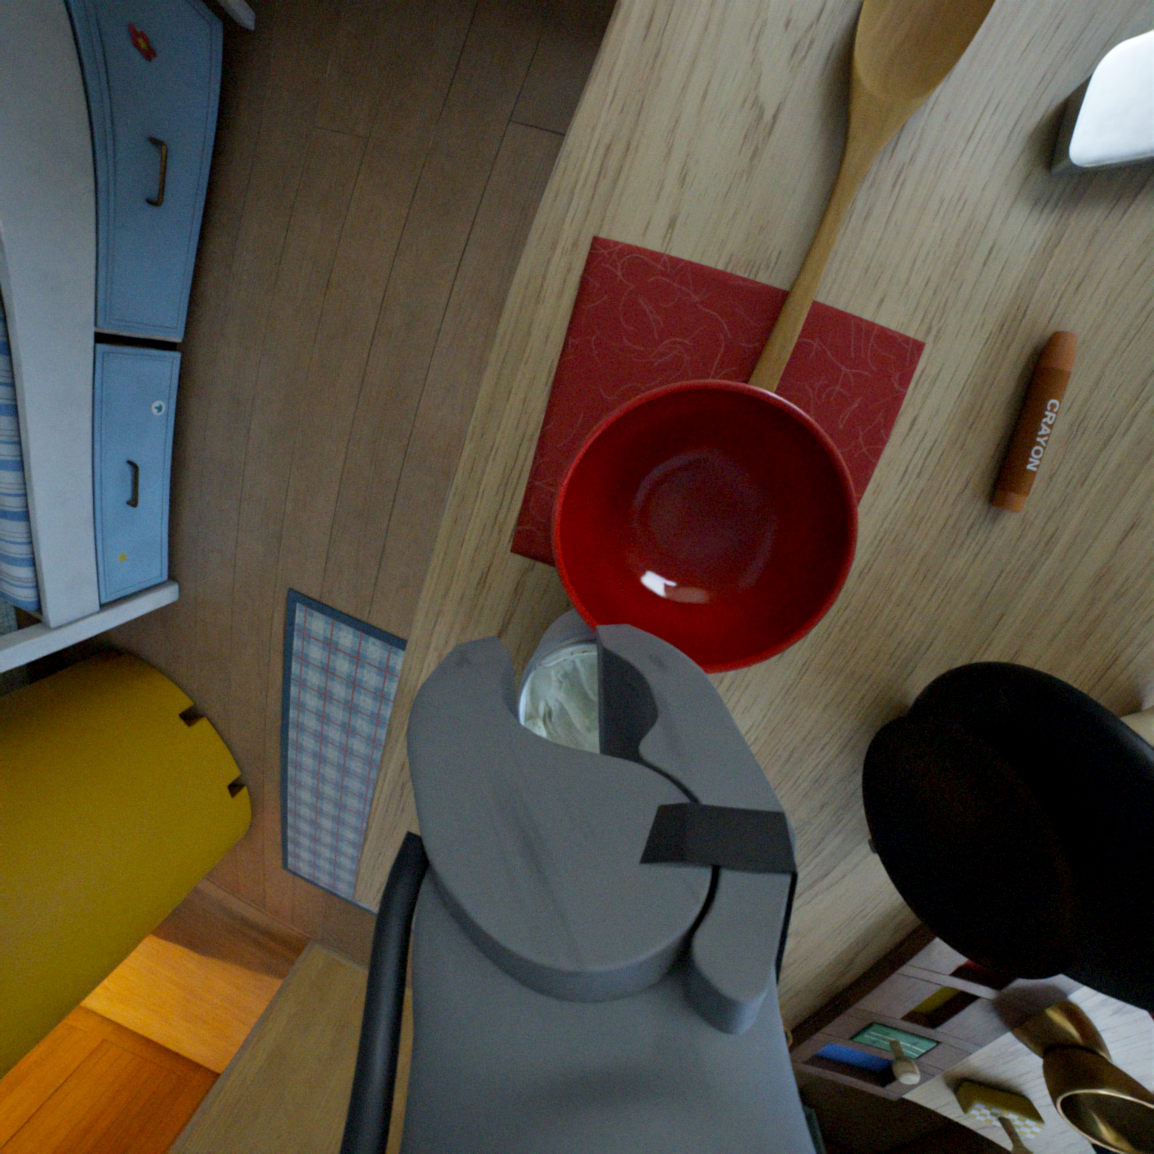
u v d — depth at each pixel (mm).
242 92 819
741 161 169
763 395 148
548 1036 53
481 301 895
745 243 179
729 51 155
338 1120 1321
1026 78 142
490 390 216
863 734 239
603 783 85
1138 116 134
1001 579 202
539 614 247
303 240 905
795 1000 322
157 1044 2876
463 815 78
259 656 1290
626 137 172
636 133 171
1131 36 136
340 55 771
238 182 881
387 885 79
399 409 991
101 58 646
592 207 184
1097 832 126
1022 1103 317
